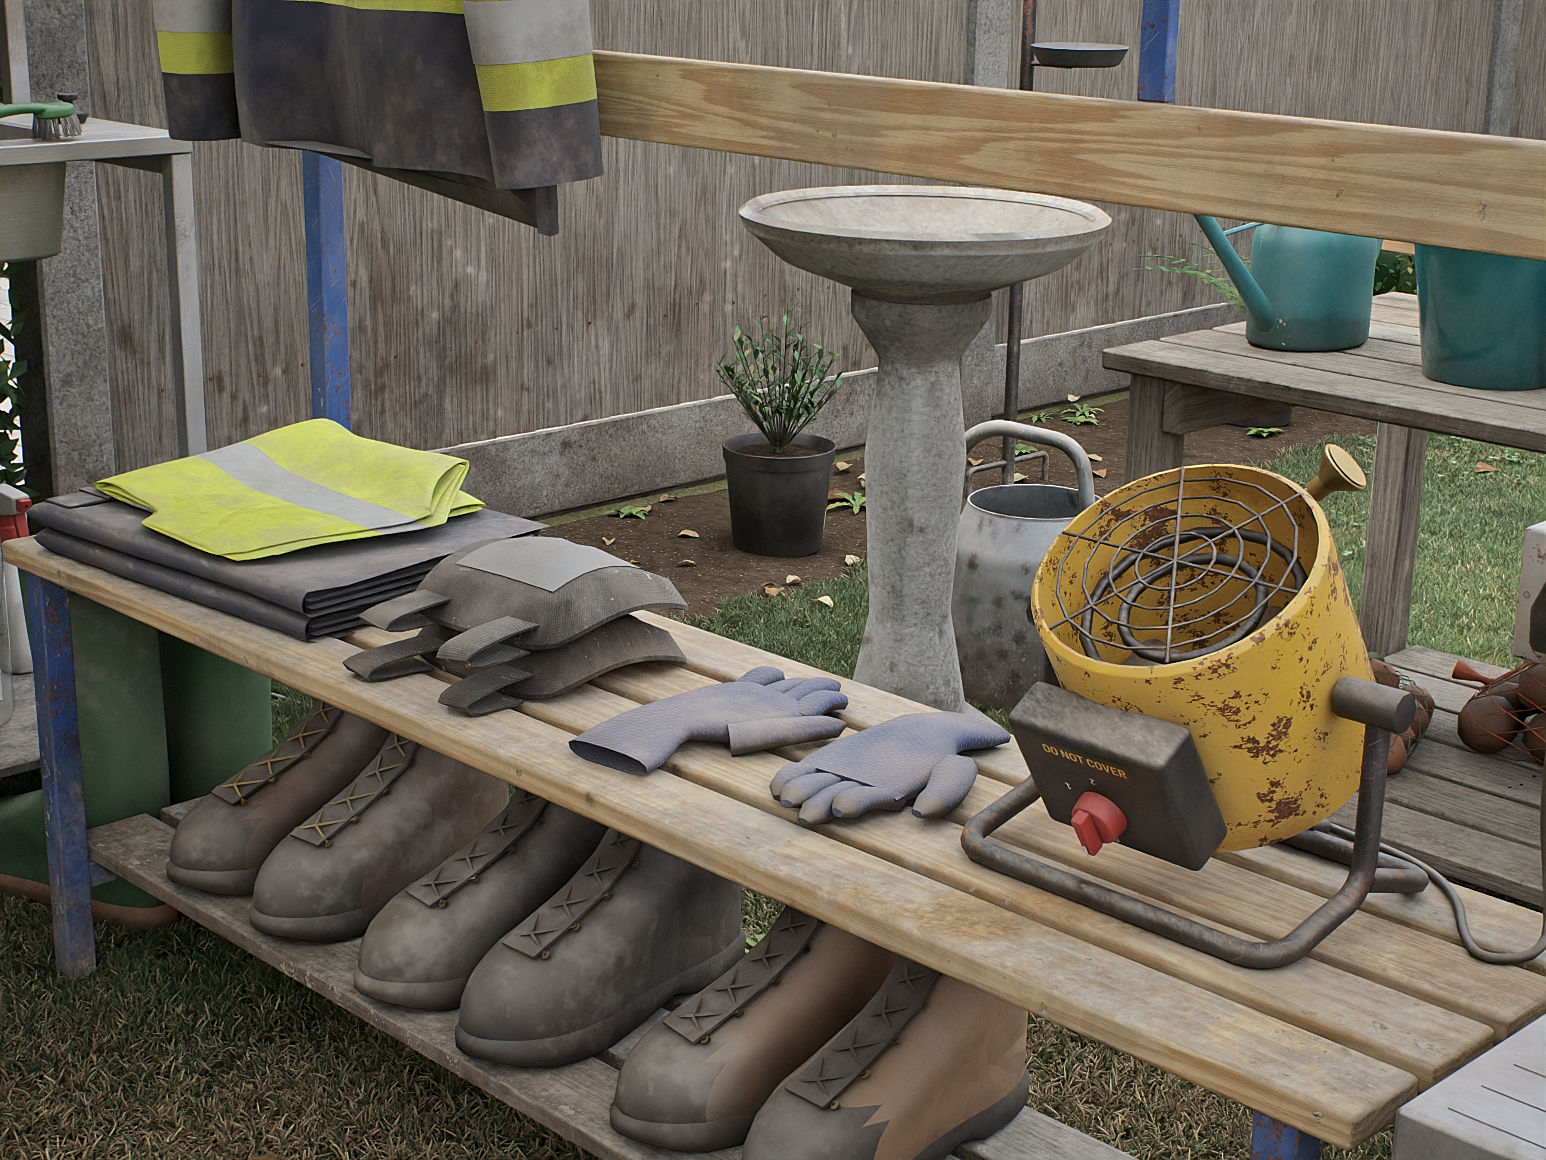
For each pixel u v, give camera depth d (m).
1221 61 5.201
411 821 2.164
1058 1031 2.272
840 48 4.353
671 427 4.269
